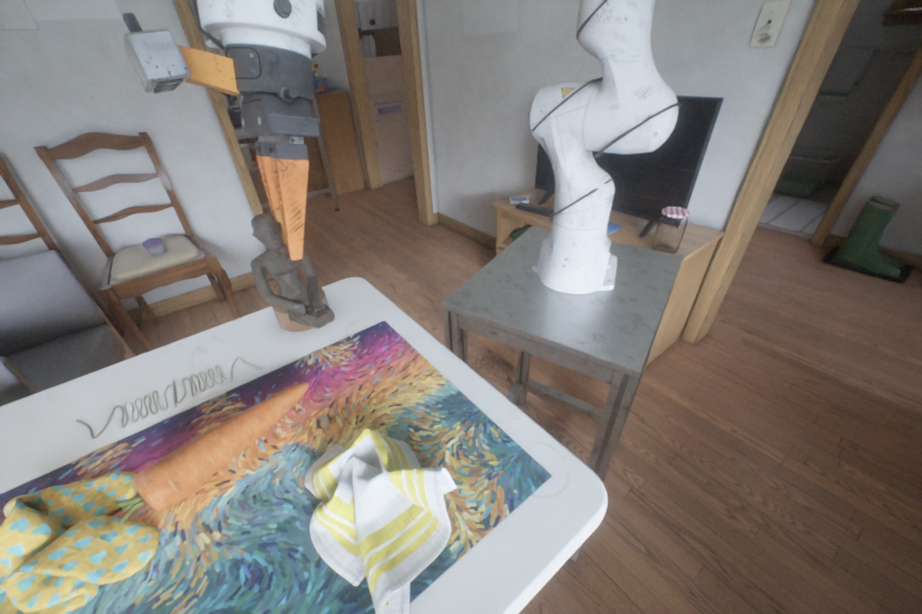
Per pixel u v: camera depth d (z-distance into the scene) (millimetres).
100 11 1558
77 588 392
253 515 468
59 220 1755
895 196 2145
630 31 549
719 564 1031
